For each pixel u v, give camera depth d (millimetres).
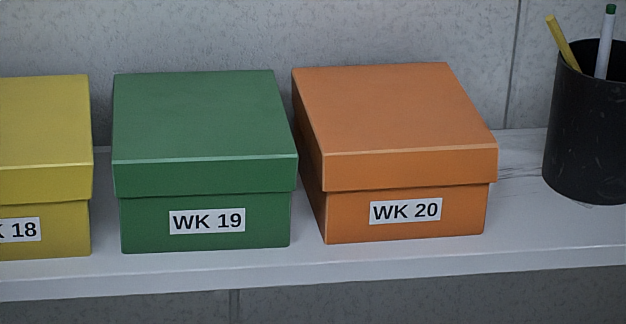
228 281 800
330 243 822
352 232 821
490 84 966
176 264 796
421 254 817
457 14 931
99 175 897
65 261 795
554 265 836
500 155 946
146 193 780
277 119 824
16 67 896
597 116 849
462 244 830
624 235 847
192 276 794
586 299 1088
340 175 793
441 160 802
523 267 832
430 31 935
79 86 859
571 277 1073
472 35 942
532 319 1089
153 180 776
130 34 898
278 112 833
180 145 786
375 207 814
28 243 787
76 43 894
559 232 848
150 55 908
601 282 1081
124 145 783
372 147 793
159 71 916
